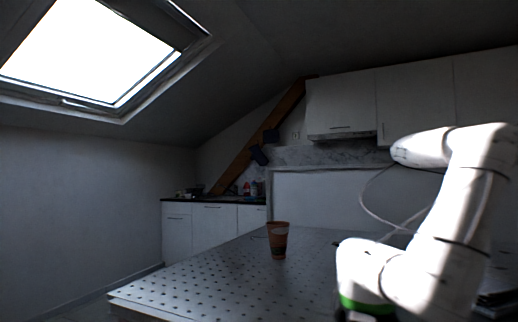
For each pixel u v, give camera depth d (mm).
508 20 1762
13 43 1282
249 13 1643
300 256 1229
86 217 2054
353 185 1774
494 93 1868
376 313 594
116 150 2320
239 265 1121
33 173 1750
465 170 533
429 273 464
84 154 2062
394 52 2208
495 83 1868
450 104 1972
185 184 3140
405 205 1633
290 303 786
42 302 1763
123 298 837
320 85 2376
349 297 623
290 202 1968
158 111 2217
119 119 2185
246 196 2561
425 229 523
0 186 1593
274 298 819
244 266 1108
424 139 665
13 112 1569
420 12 1658
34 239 1738
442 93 1995
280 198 2004
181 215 2633
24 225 1692
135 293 870
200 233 2532
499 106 1854
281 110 2784
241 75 2263
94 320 1759
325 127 2341
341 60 2349
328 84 2347
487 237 476
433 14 1682
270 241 1197
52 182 1850
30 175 1734
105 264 2180
